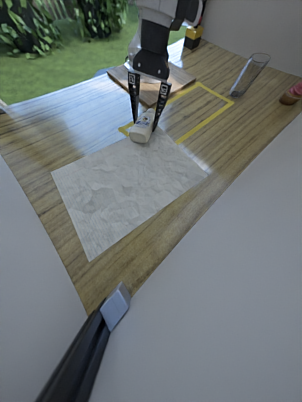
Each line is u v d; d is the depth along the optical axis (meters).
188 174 0.347
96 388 0.131
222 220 0.191
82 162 0.351
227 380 0.063
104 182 0.327
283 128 0.435
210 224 0.215
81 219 0.285
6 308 0.147
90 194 0.311
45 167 0.340
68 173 0.334
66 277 0.233
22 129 0.393
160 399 0.079
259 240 0.106
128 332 0.152
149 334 0.121
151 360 0.100
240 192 0.231
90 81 0.517
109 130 0.409
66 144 0.377
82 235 0.270
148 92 0.484
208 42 0.690
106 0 2.372
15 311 0.151
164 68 0.262
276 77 0.560
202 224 0.247
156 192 0.320
